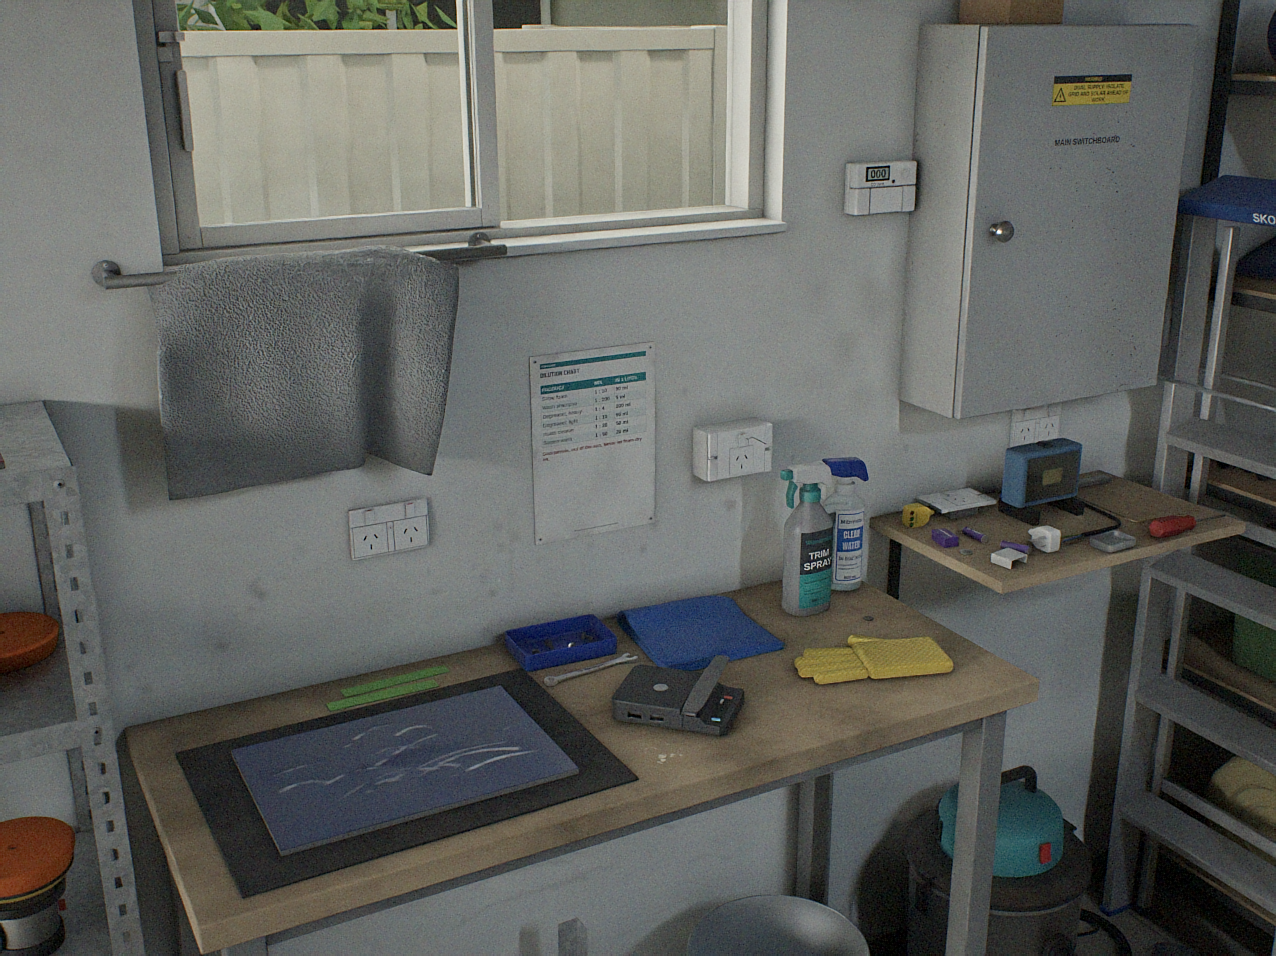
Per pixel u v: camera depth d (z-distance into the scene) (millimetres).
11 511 1726
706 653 2058
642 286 2072
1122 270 2330
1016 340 2257
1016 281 2221
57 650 1700
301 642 1966
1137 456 2716
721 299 2146
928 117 2196
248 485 1755
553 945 2346
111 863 1592
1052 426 2565
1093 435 2638
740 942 2403
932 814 2609
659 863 2410
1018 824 2418
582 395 2072
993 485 2546
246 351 1717
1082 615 2770
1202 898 2971
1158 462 2603
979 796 2051
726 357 2181
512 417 2028
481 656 2076
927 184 2223
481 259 1935
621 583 2205
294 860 1565
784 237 2171
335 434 1794
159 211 1759
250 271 1697
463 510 2032
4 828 1643
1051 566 2200
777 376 2239
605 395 2091
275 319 1715
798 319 2228
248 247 1832
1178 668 2741
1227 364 2769
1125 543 2261
